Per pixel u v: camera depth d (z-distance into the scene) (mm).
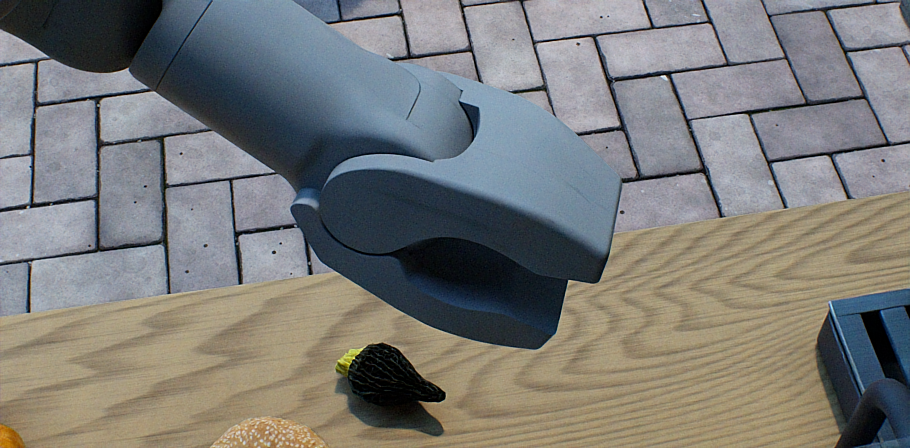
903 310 761
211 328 801
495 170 536
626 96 2148
